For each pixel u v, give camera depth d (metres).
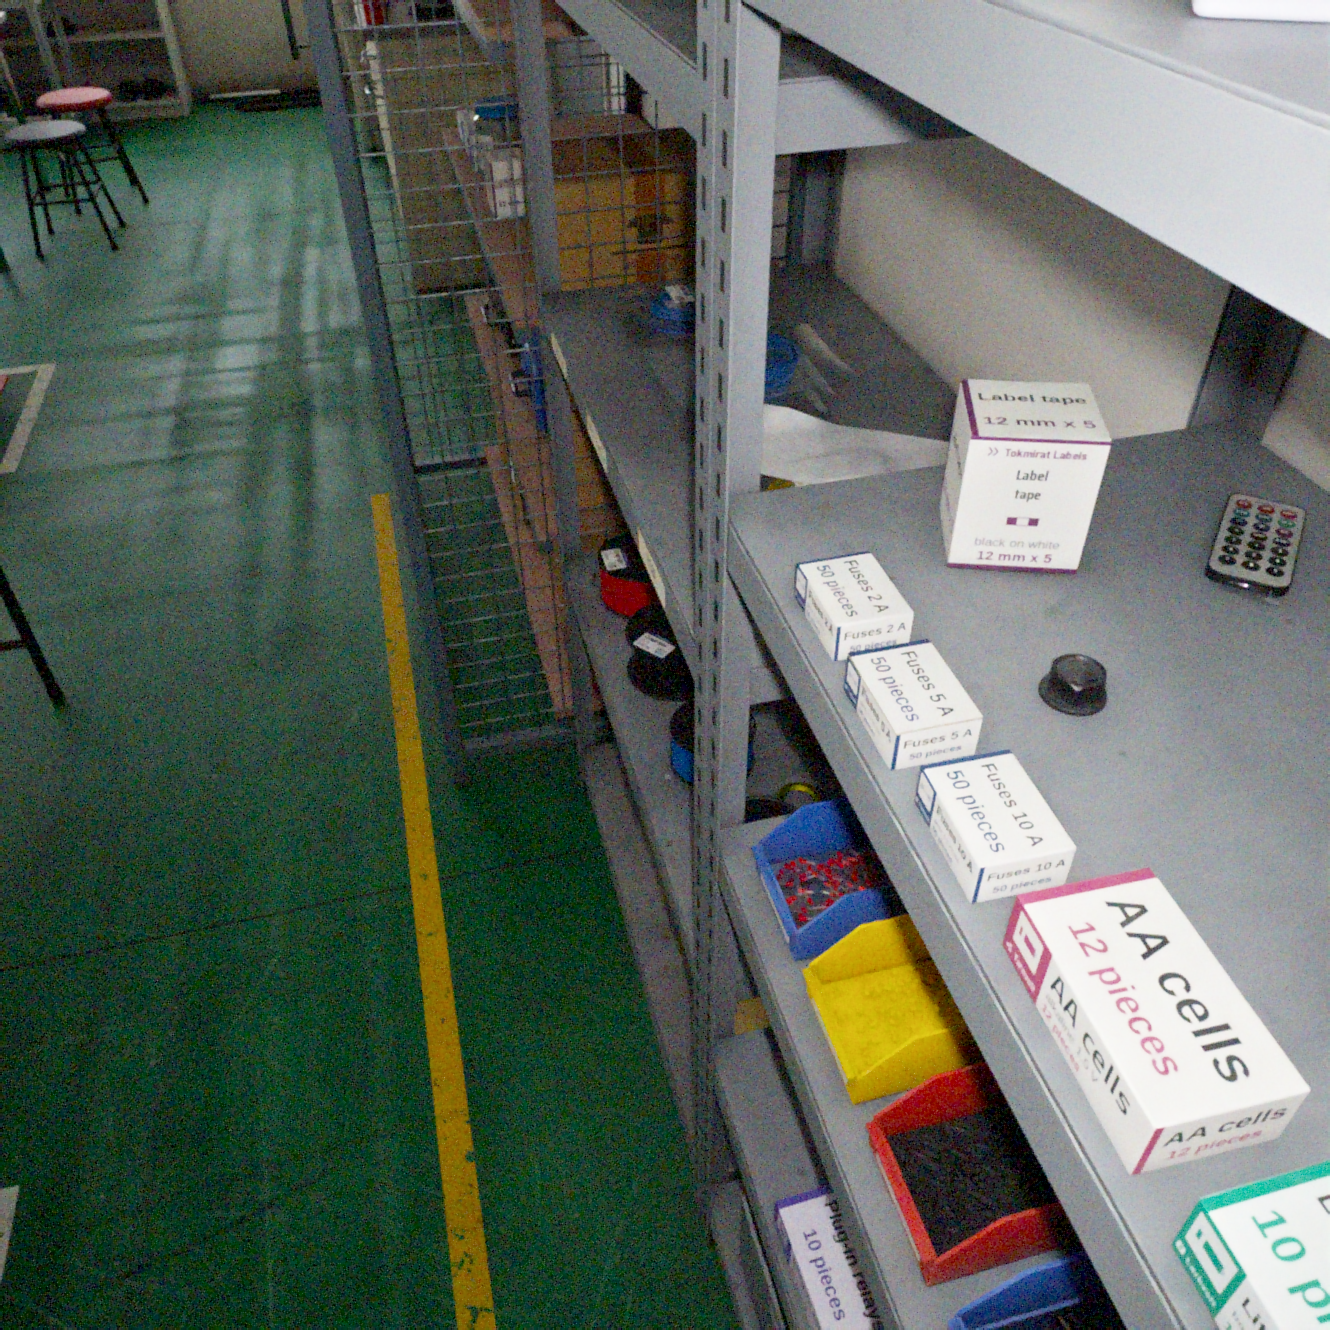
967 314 1.314
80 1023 1.863
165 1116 1.734
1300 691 0.654
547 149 1.502
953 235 1.315
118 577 2.859
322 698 2.487
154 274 4.489
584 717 2.163
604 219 1.722
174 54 6.277
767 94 0.662
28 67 6.352
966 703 0.608
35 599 2.790
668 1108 1.733
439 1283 1.541
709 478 0.827
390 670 2.558
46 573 2.877
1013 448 0.693
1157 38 0.315
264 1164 1.674
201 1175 1.662
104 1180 1.658
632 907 1.908
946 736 0.602
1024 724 0.635
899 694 0.614
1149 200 0.309
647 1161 1.669
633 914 1.896
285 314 4.157
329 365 3.813
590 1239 1.584
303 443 3.391
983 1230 0.715
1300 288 0.263
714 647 0.902
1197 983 0.459
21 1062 1.809
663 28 0.790
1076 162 0.338
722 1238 1.486
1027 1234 0.734
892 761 0.604
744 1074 1.269
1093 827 0.575
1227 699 0.649
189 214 5.056
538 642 2.438
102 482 3.228
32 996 1.904
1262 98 0.268
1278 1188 0.394
